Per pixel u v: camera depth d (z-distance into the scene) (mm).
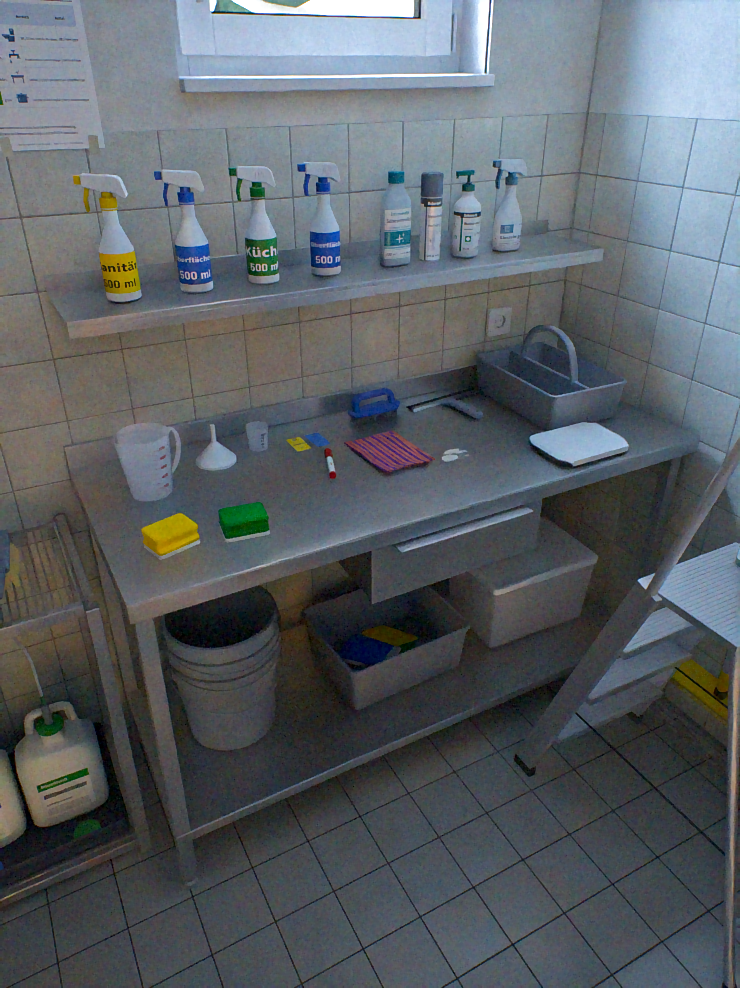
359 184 1892
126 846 1901
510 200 1962
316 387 2090
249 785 1876
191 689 1842
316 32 1796
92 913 1809
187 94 1624
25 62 1467
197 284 1651
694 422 2047
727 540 2045
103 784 1962
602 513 2453
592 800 2073
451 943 1742
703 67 1794
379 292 1777
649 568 2212
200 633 2042
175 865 1911
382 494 1729
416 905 1818
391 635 2287
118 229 1546
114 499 1713
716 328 1920
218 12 1705
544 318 2379
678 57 1844
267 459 1885
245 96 1680
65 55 1491
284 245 1868
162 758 1624
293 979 1677
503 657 2274
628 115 2006
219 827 1806
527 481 1781
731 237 1826
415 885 1861
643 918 1795
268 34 1748
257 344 1949
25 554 1900
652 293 2069
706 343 1955
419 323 2161
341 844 1957
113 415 1850
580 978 1680
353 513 1656
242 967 1699
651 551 2181
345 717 2067
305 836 1979
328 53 1829
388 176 1790
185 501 1704
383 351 2144
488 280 2211
